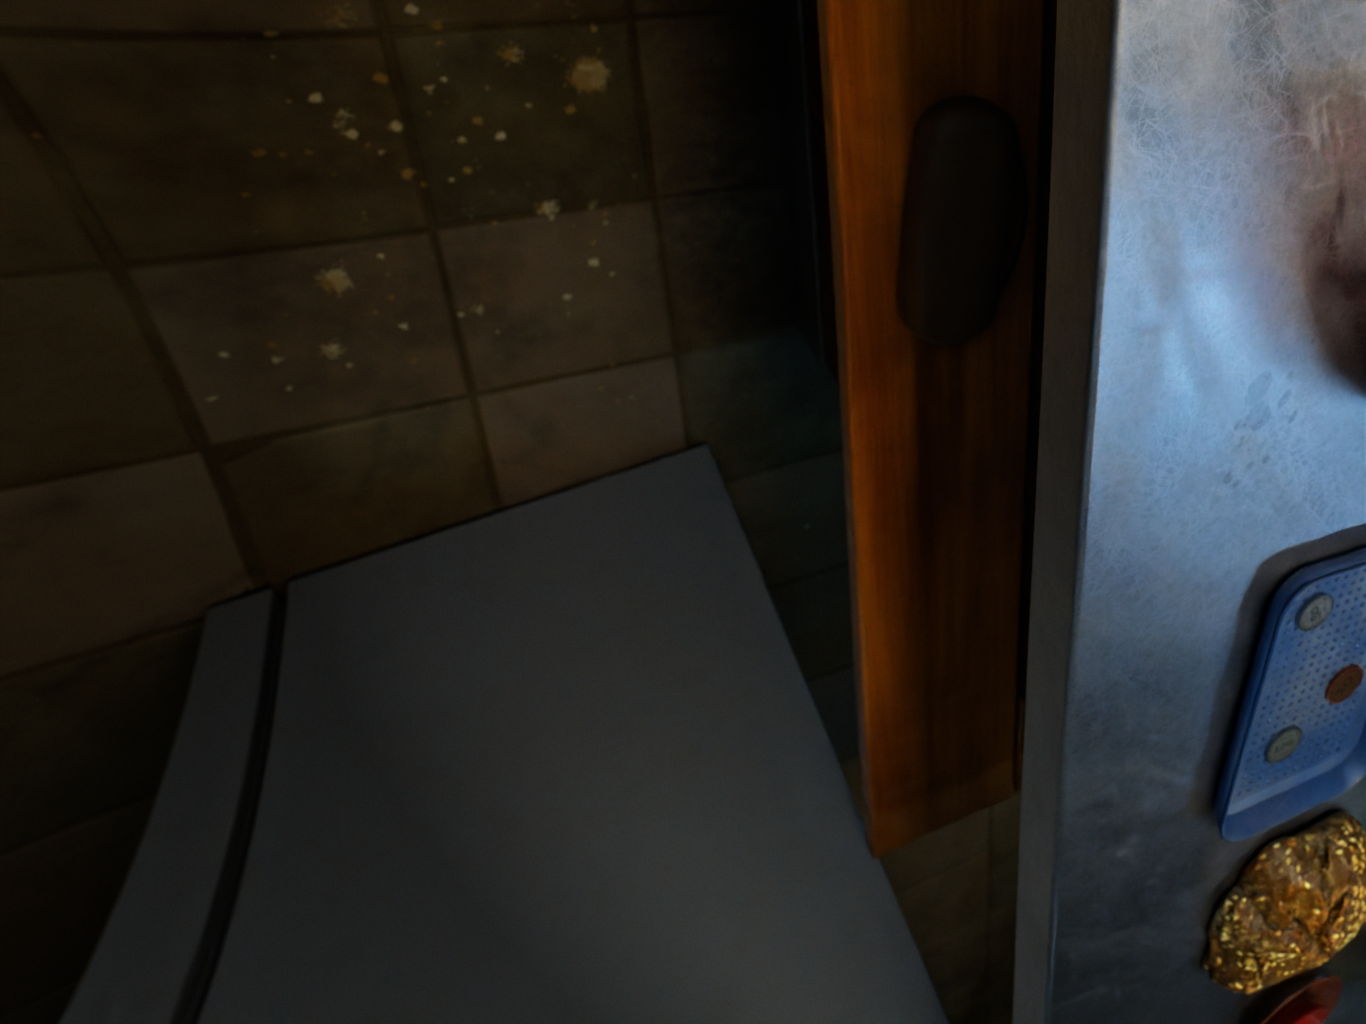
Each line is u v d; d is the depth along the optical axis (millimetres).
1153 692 506
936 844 2022
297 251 1073
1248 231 409
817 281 1270
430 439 1218
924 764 929
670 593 1194
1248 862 631
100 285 1019
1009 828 2123
